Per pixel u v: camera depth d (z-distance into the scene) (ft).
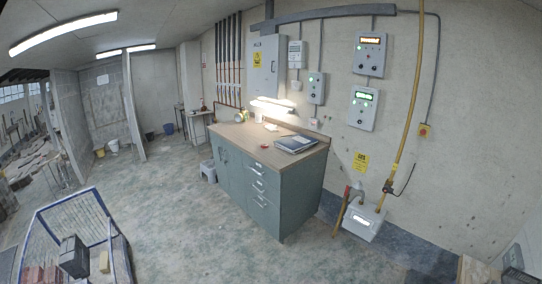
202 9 4.768
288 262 4.494
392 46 2.895
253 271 4.170
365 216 3.893
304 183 4.606
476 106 2.017
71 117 5.460
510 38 0.967
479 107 1.972
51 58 2.673
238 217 6.014
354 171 4.545
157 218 5.412
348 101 4.092
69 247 2.013
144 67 10.343
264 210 4.793
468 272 1.172
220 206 6.444
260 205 4.583
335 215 5.482
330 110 4.543
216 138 5.776
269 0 4.446
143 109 11.484
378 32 2.839
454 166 2.624
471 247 2.368
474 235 2.324
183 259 4.171
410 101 3.030
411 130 3.188
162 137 12.588
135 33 5.407
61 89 4.167
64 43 2.449
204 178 8.033
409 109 2.799
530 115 1.074
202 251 4.555
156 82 11.541
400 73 2.991
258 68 5.465
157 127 12.875
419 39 2.200
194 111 9.908
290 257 4.651
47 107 5.082
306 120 5.197
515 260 0.952
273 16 4.757
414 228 3.570
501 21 0.968
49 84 20.686
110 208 5.230
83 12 1.716
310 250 4.880
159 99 12.236
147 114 11.873
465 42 1.772
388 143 3.661
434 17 2.014
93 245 3.053
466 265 1.276
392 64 3.045
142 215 5.374
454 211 2.726
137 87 10.512
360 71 3.449
